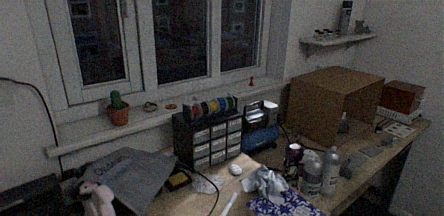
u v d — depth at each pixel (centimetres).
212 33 123.3
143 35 103.0
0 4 65.1
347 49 183.8
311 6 142.9
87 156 90.9
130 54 103.8
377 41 177.8
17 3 66.9
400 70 170.8
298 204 81.5
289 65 147.2
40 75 74.8
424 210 178.2
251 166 99.1
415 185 179.1
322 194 99.1
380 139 139.4
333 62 177.2
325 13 153.3
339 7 160.6
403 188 185.6
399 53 169.1
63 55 89.4
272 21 144.1
